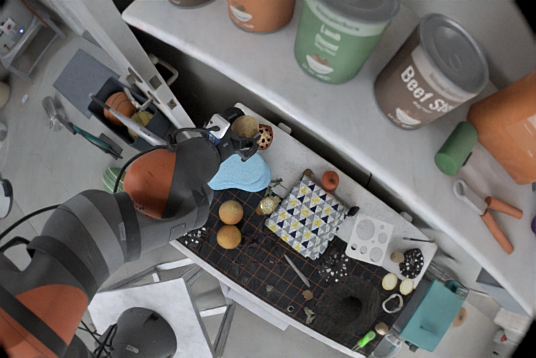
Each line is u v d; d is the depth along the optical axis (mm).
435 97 183
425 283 967
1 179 1755
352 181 913
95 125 1819
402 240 883
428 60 162
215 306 1652
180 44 280
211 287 1671
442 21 168
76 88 1861
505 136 215
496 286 637
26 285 212
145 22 283
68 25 1870
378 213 897
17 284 207
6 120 1838
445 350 1572
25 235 1690
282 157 922
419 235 885
